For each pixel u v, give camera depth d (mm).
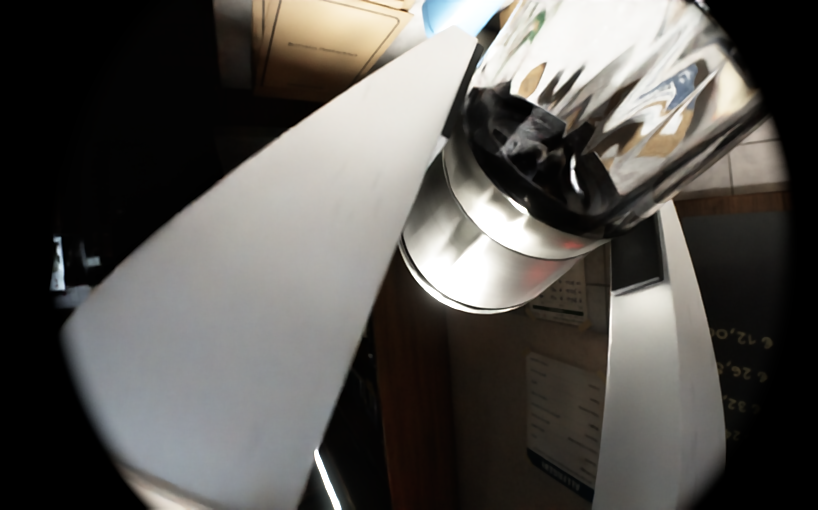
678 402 51
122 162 3401
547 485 736
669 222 74
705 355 60
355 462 1628
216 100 2341
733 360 386
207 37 1578
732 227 382
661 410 53
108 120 2271
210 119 2673
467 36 65
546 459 723
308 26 363
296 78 486
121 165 3502
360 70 484
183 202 5827
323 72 478
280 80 486
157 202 5343
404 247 111
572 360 660
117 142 2778
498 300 100
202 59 1774
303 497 2289
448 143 76
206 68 1881
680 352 56
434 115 50
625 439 57
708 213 408
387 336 967
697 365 58
